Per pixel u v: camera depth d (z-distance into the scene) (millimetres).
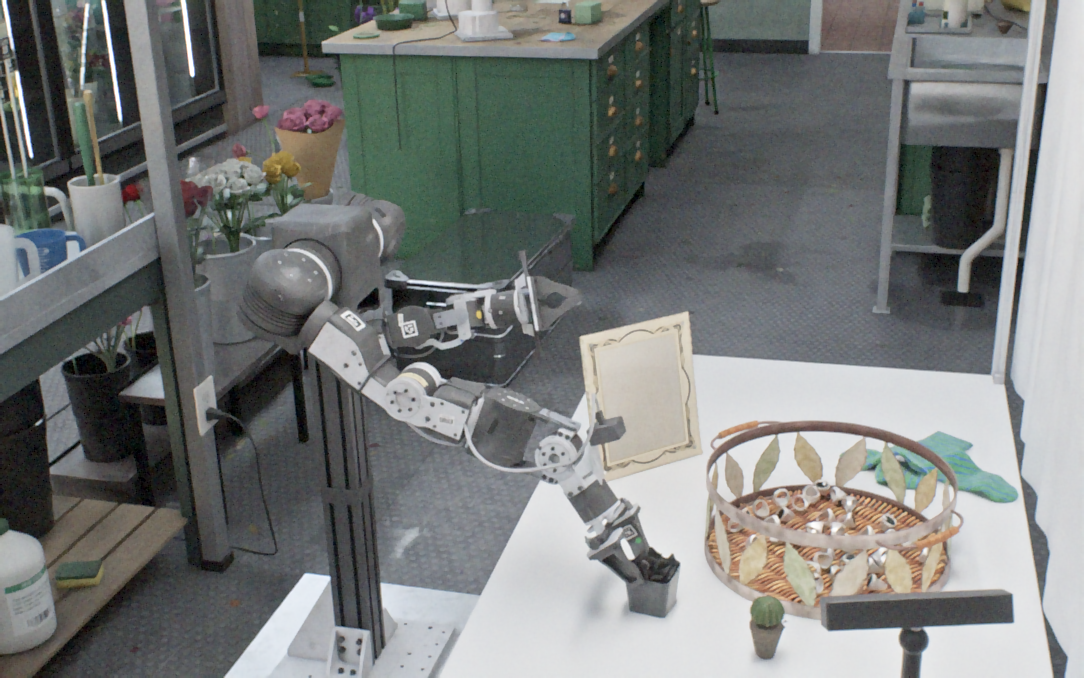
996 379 2420
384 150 5419
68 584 3052
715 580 1854
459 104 5260
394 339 2150
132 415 3505
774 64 9194
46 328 2712
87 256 2804
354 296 1917
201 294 3412
